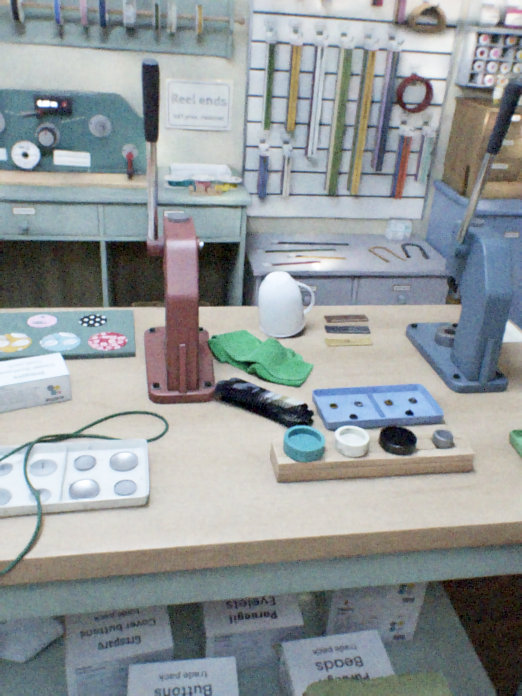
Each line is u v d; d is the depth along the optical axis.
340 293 2.673
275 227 2.954
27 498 0.796
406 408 1.033
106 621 1.307
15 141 2.413
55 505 0.776
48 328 1.168
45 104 2.343
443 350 1.187
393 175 2.890
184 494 0.826
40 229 2.343
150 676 1.210
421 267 2.699
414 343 1.226
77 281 2.909
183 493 0.828
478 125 2.620
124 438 0.920
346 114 2.748
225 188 2.451
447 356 1.167
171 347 0.972
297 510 0.815
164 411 0.985
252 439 0.938
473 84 2.699
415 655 1.426
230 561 0.775
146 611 1.334
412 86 2.739
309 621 1.484
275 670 1.371
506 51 2.694
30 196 2.265
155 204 0.943
